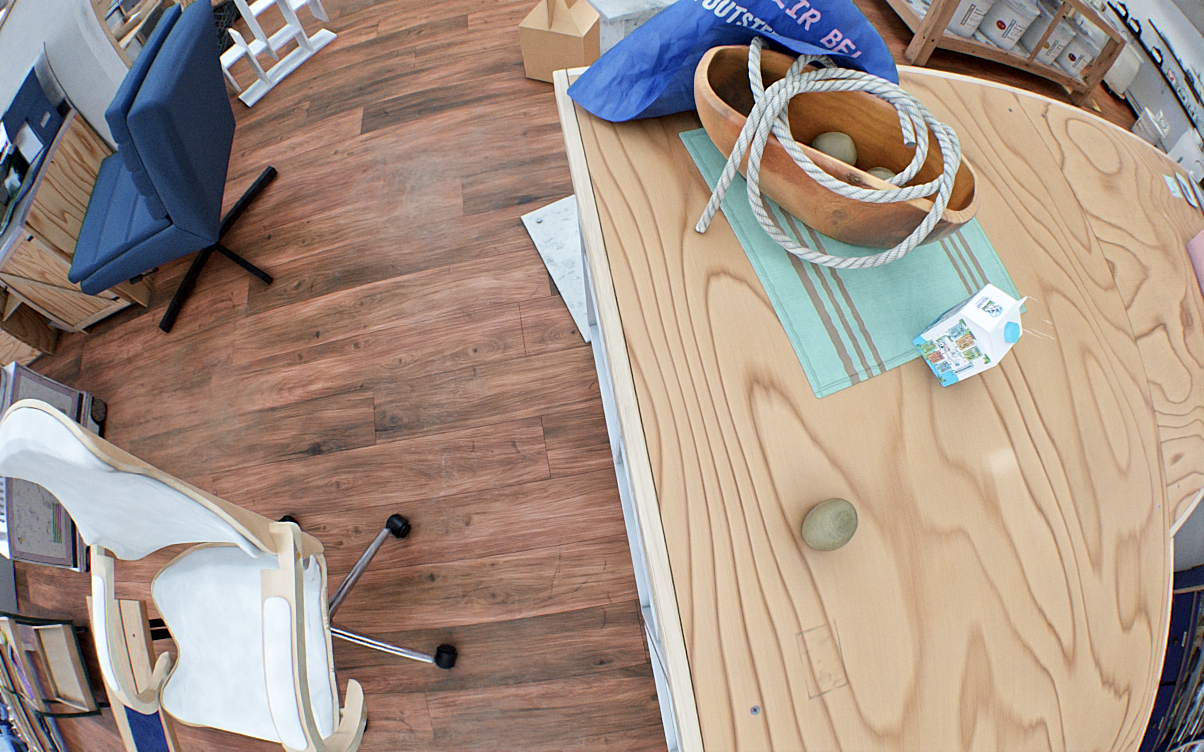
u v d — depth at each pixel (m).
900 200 0.363
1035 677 0.359
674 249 0.481
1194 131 1.010
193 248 1.215
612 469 1.411
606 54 0.482
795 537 0.409
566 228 1.601
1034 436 0.429
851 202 0.403
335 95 1.837
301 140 1.768
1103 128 0.594
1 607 0.867
